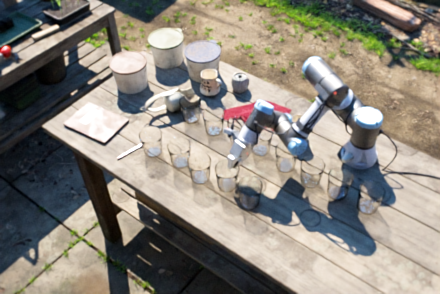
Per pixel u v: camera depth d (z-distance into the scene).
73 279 2.324
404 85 3.284
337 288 1.439
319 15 3.893
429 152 2.871
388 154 1.803
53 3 2.776
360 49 3.568
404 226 1.586
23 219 2.564
